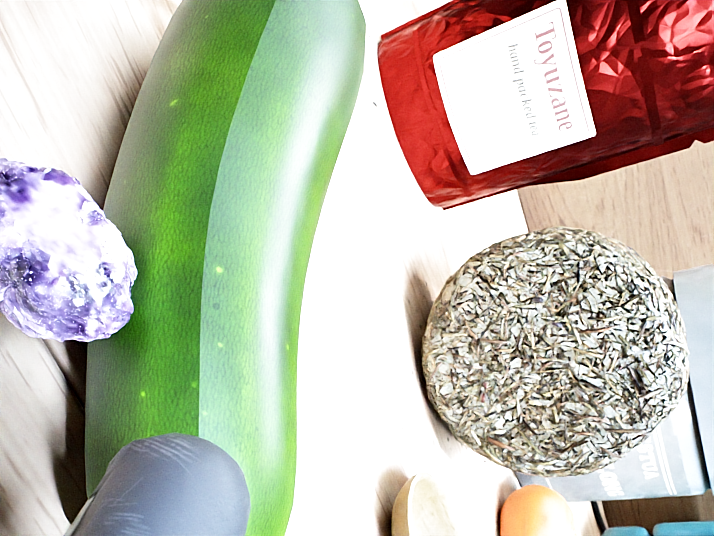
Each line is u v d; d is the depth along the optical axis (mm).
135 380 108
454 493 297
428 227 324
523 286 247
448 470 295
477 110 285
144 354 109
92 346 117
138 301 112
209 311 112
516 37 268
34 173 99
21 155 126
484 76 278
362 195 261
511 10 267
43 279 95
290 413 122
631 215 501
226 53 125
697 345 327
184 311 111
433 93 289
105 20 151
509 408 262
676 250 501
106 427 109
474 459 329
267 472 112
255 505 110
